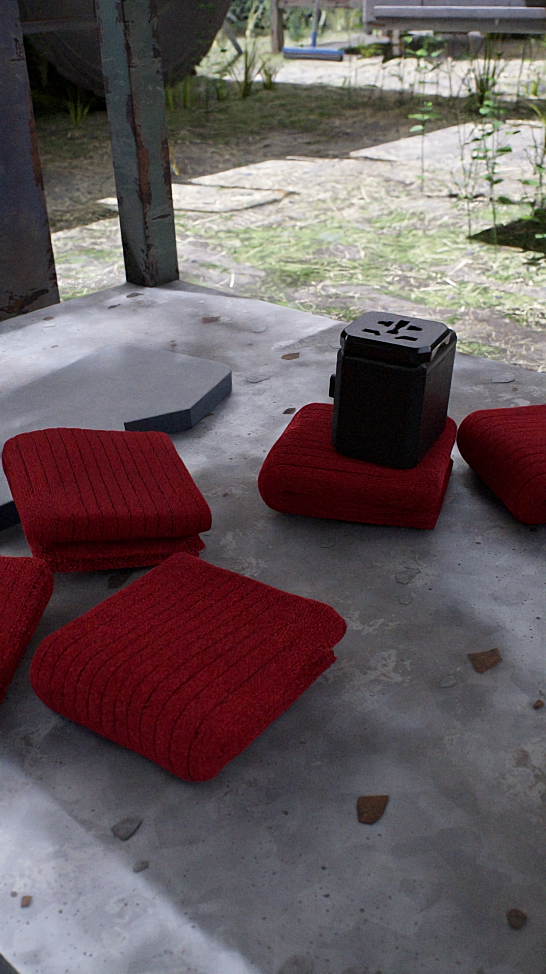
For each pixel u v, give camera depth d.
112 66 0.889
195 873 0.351
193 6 4.193
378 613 0.484
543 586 0.500
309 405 0.624
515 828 0.364
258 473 0.619
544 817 0.368
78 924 0.335
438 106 3.939
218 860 0.356
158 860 0.357
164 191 0.947
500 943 0.323
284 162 3.017
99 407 0.678
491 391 0.718
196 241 2.228
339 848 0.359
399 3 1.980
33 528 0.487
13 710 0.431
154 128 0.915
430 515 0.550
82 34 3.835
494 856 0.353
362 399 0.534
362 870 0.350
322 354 0.796
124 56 0.874
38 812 0.379
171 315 0.895
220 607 0.438
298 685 0.425
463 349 1.578
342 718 0.419
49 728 0.420
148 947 0.326
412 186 2.654
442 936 0.326
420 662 0.450
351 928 0.329
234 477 0.615
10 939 0.330
